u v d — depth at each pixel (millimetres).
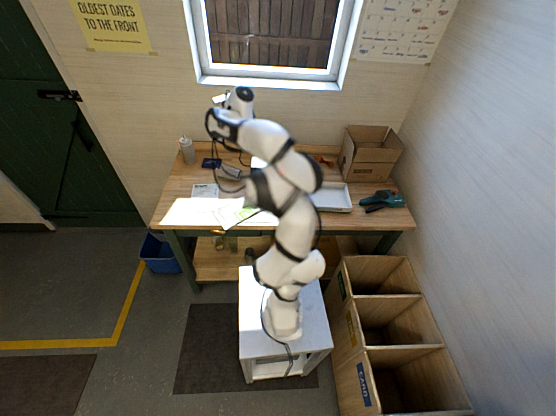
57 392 1419
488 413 919
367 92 1357
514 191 834
